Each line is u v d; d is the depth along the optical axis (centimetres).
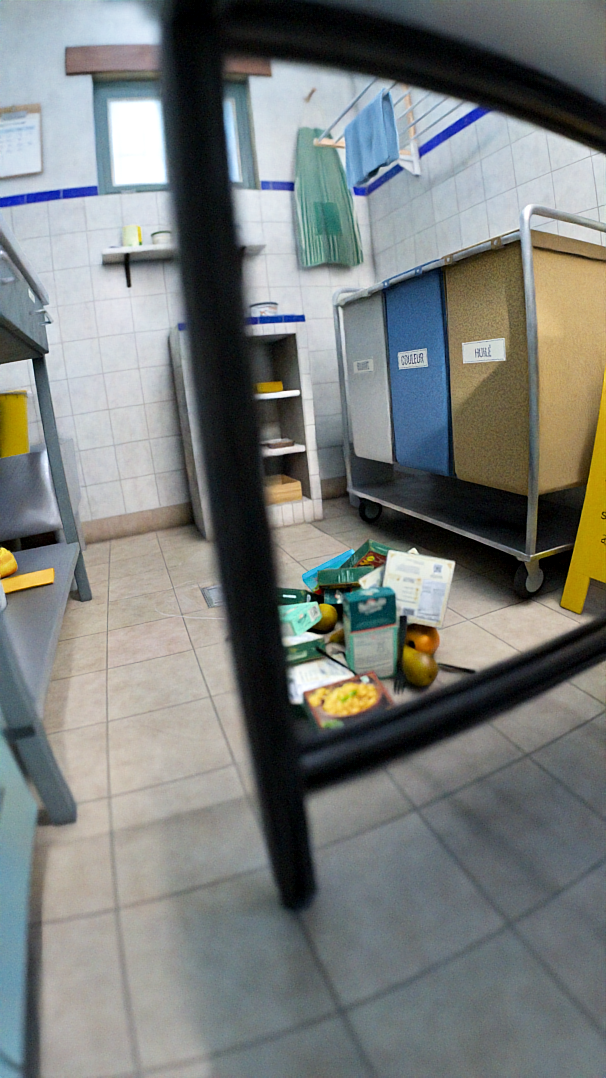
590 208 102.9
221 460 31.1
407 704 47.3
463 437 119.7
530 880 45.5
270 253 193.9
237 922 45.5
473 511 140.0
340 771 42.7
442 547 154.2
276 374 206.7
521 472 102.9
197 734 78.7
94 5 133.6
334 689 76.3
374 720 45.6
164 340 189.8
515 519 128.6
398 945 41.0
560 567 128.1
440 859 50.8
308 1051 31.3
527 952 37.4
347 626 85.9
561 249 87.9
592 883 42.9
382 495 170.0
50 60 137.4
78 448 189.5
